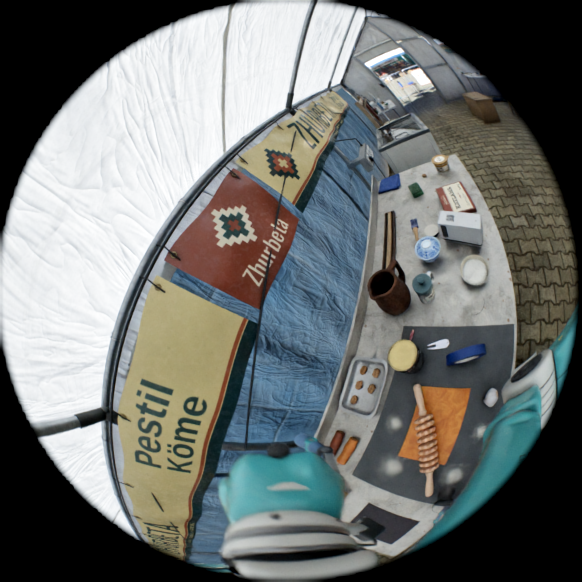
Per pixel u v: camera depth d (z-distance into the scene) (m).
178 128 0.300
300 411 0.812
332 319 1.012
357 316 0.682
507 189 0.539
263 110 0.664
